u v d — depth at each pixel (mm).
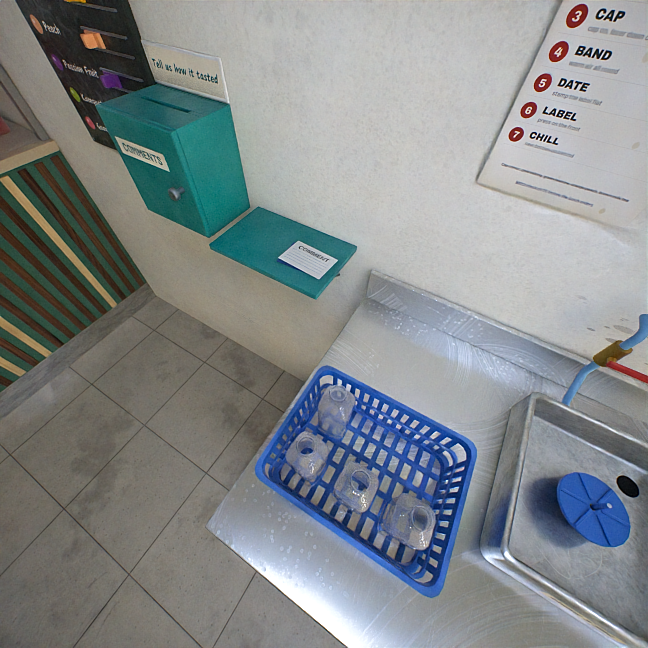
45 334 1424
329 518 488
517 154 429
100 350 1660
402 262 682
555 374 648
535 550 481
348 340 717
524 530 496
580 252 479
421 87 438
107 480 1289
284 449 569
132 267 1661
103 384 1544
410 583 388
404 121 480
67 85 844
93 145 1031
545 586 407
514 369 682
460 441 500
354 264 767
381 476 543
